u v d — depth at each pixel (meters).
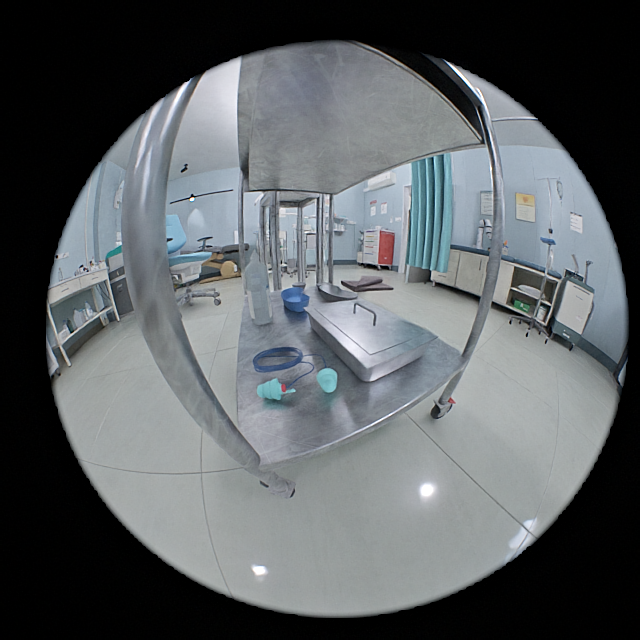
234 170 2.215
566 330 0.617
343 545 0.137
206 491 0.187
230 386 0.516
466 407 0.432
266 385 0.206
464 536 0.093
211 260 2.713
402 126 0.151
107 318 0.943
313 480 0.275
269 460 0.136
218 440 0.088
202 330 0.891
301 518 0.189
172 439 0.271
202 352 0.682
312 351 0.330
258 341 0.357
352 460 0.325
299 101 0.096
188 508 0.127
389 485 0.259
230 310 1.214
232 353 0.698
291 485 0.208
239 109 0.111
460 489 0.205
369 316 0.367
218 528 0.117
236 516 0.160
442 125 0.112
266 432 0.168
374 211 3.729
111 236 0.712
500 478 0.182
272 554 0.101
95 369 0.308
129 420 0.237
